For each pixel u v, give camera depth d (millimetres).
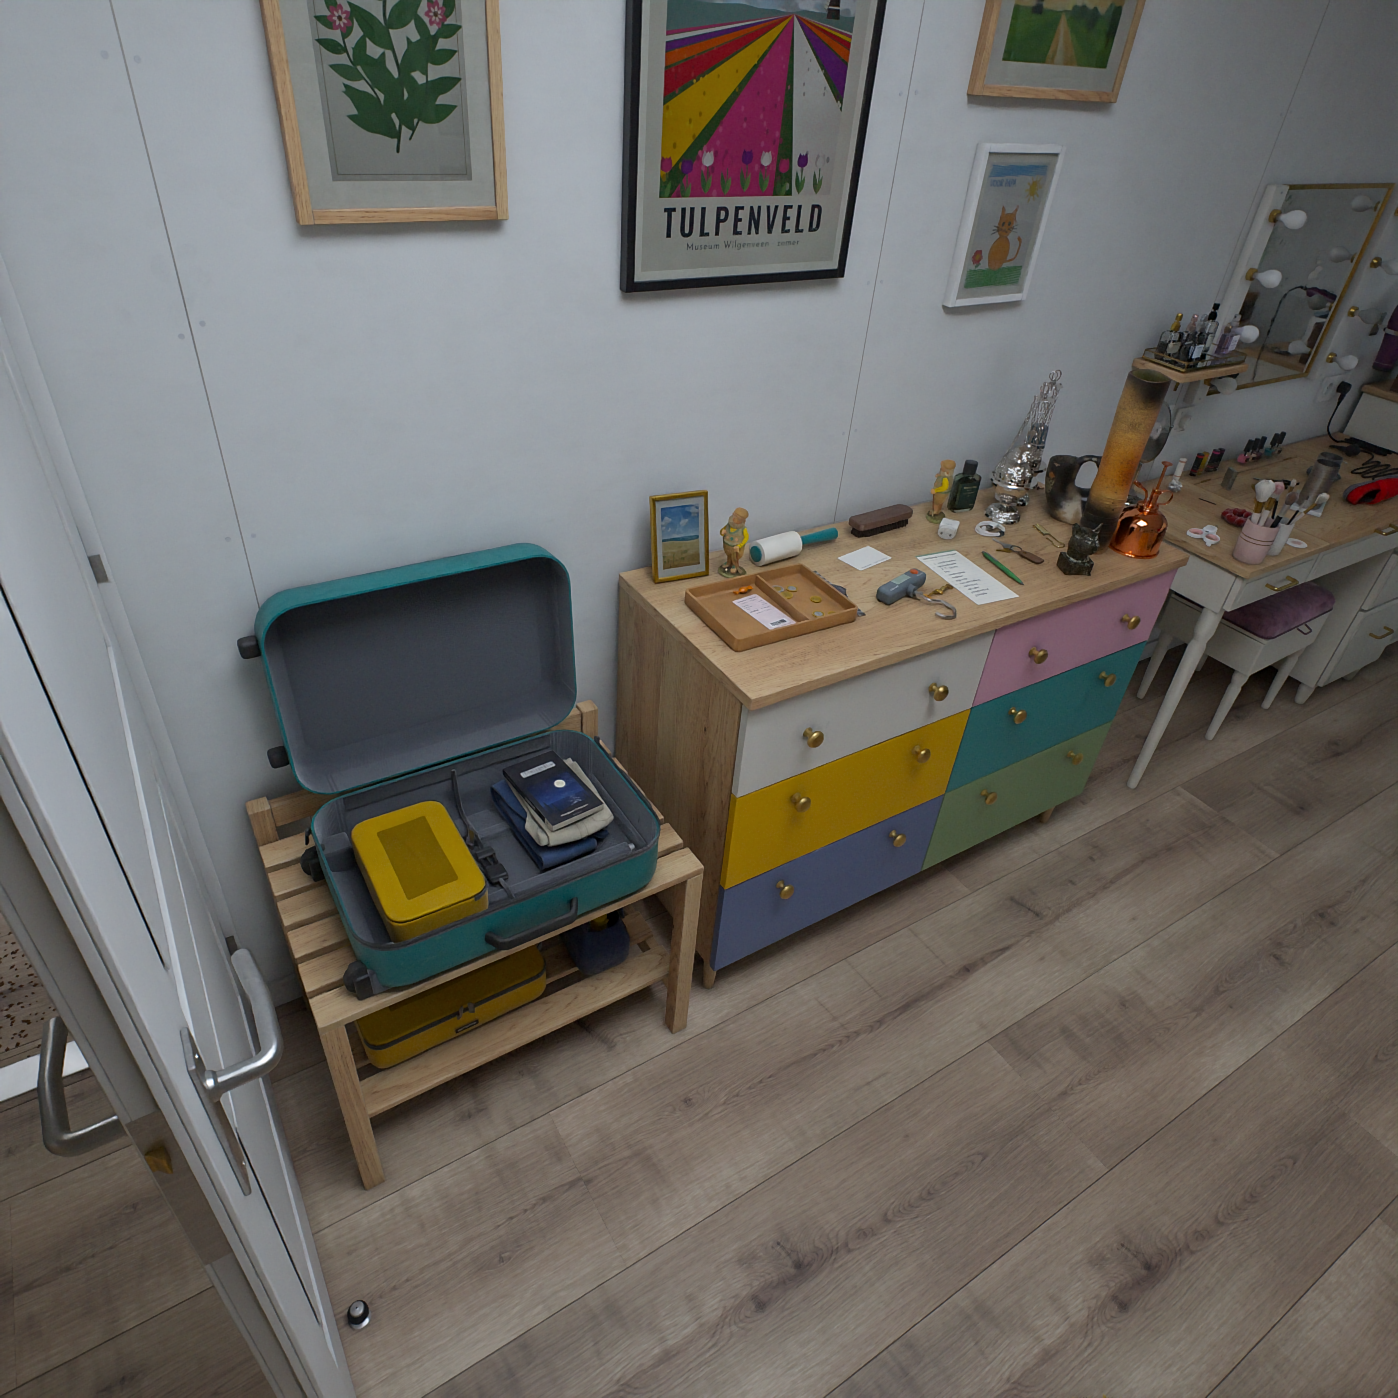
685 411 1697
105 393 1199
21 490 775
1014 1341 1534
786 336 1728
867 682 1660
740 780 1613
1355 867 2515
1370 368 3062
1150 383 1784
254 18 1079
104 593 1325
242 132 1130
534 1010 1789
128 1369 1417
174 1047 635
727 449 1797
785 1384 1462
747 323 1667
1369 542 2570
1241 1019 2086
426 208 1265
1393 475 2631
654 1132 1777
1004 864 2429
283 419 1333
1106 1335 1551
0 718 416
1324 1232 1715
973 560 1949
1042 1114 1865
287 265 1232
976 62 1619
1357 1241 1706
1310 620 2791
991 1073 1931
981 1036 2002
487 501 1579
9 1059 1803
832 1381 1470
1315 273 2560
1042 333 2105
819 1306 1555
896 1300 1571
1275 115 2131
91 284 1131
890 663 1646
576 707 1917
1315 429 3086
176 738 1508
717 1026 1975
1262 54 2001
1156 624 3236
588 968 1833
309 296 1265
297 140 1145
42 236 1082
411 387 1406
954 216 1788
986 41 1593
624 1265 1585
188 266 1174
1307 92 2147
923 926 2239
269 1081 1752
